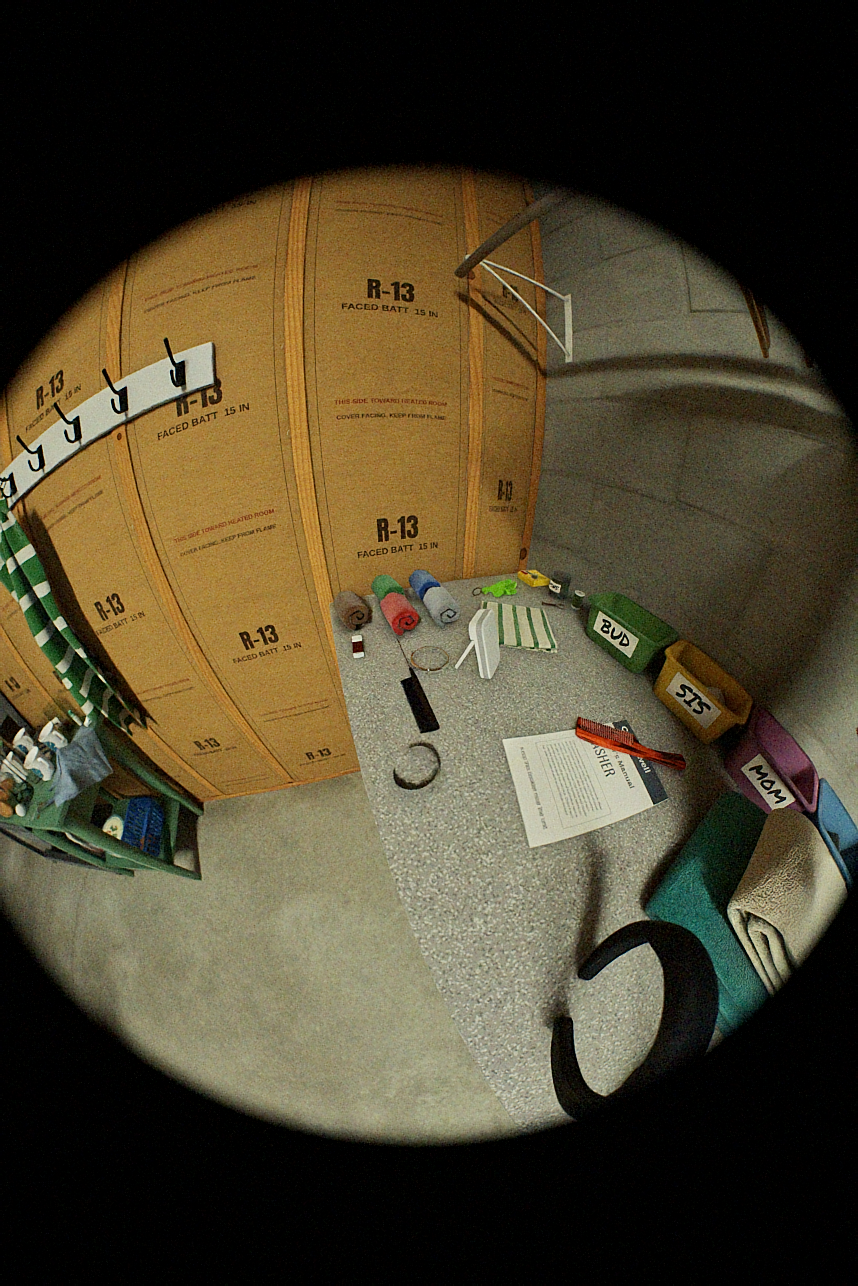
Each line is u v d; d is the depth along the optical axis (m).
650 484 0.333
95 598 0.346
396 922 0.657
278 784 1.052
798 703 0.135
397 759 0.303
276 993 0.356
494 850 0.214
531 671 0.420
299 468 0.428
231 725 0.757
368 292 0.208
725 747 0.246
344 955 0.536
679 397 0.182
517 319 0.293
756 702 0.217
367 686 0.400
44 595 0.205
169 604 0.464
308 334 0.248
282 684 0.740
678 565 0.338
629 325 0.155
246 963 0.424
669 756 0.256
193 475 0.341
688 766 0.243
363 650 0.461
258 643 0.633
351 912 0.678
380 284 0.198
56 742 0.294
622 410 0.302
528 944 0.134
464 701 0.374
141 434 0.227
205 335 0.161
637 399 0.260
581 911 0.148
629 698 0.358
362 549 0.594
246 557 0.497
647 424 0.273
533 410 0.479
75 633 0.322
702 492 0.239
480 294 0.238
